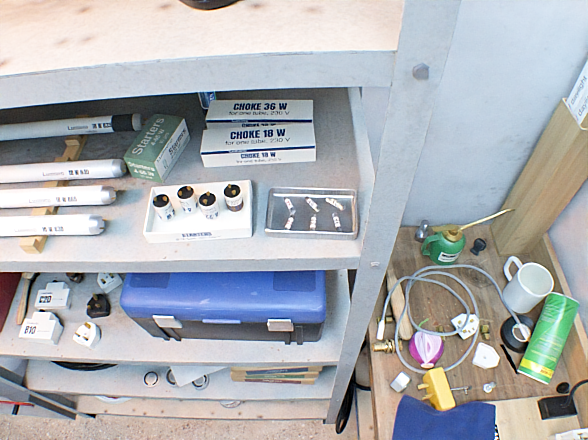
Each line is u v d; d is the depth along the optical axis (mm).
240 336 829
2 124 664
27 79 279
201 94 611
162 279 745
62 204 521
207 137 569
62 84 284
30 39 304
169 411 1414
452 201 993
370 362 844
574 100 665
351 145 596
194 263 497
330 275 943
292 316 727
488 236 1013
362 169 568
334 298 909
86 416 1479
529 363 761
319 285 732
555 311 766
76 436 1463
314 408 1412
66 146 620
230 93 678
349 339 711
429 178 924
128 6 326
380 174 366
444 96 738
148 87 291
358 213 524
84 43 293
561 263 894
